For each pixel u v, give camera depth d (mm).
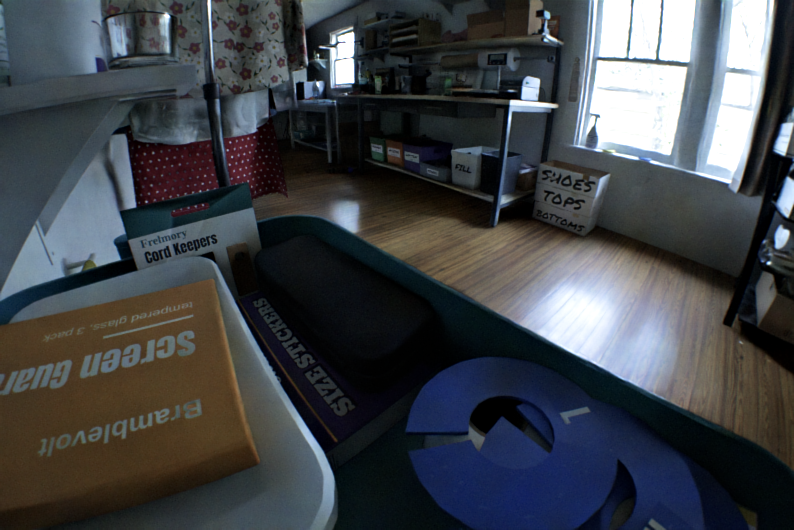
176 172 981
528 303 1317
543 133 2342
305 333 200
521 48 2292
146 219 214
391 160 3095
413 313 182
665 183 1664
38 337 96
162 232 224
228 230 262
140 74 220
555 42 1939
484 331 172
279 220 296
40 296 166
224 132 843
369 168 3622
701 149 1434
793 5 734
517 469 91
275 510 68
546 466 90
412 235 1989
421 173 2710
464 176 2354
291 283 210
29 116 214
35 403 69
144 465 63
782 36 837
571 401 116
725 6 1093
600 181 1797
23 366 80
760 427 554
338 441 141
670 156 1633
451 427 113
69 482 51
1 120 196
